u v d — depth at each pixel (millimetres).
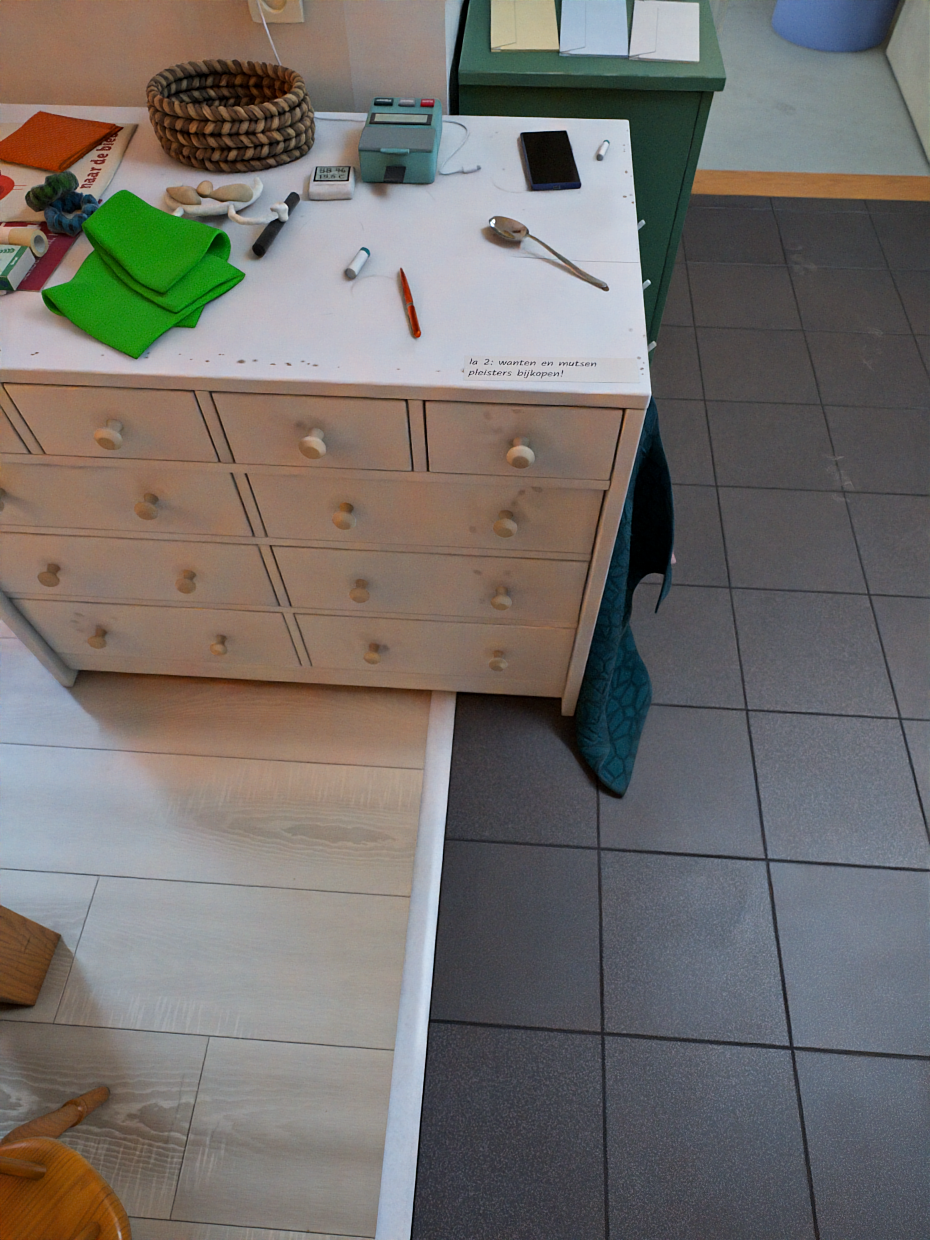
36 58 1262
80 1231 784
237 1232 1148
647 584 1761
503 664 1414
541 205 1103
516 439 967
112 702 1612
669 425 2027
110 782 1519
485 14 1368
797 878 1412
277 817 1480
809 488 1908
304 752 1550
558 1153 1196
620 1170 1184
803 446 1984
